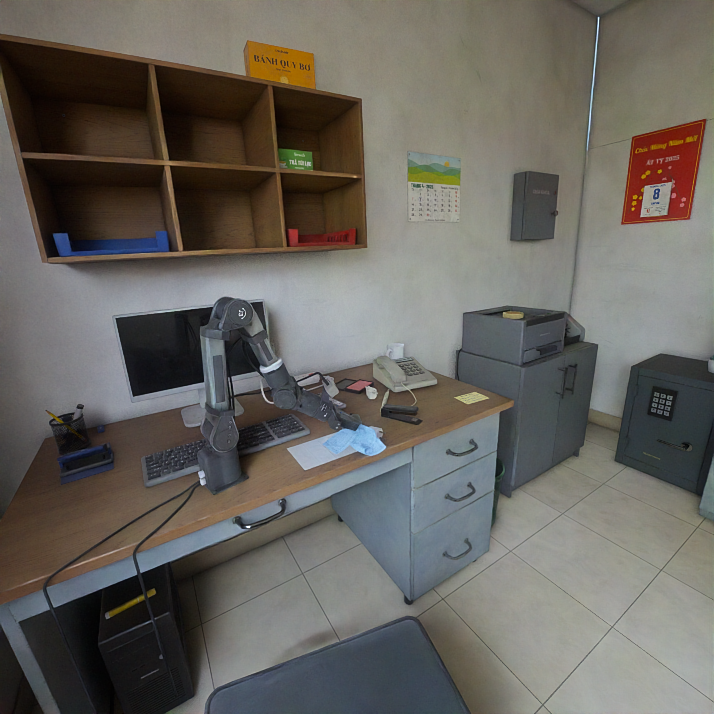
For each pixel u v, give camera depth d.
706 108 1.745
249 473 0.866
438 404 1.203
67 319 1.073
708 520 1.579
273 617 1.267
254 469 0.882
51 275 1.031
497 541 1.550
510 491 1.811
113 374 1.168
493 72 1.727
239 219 1.267
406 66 1.480
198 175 1.000
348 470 0.891
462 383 1.382
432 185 1.675
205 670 1.103
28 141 0.818
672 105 1.855
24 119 0.816
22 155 0.739
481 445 1.230
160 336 1.082
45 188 0.911
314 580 1.409
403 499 1.153
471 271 1.935
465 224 1.840
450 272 1.855
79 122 0.988
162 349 1.090
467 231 1.858
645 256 2.094
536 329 1.647
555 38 1.902
